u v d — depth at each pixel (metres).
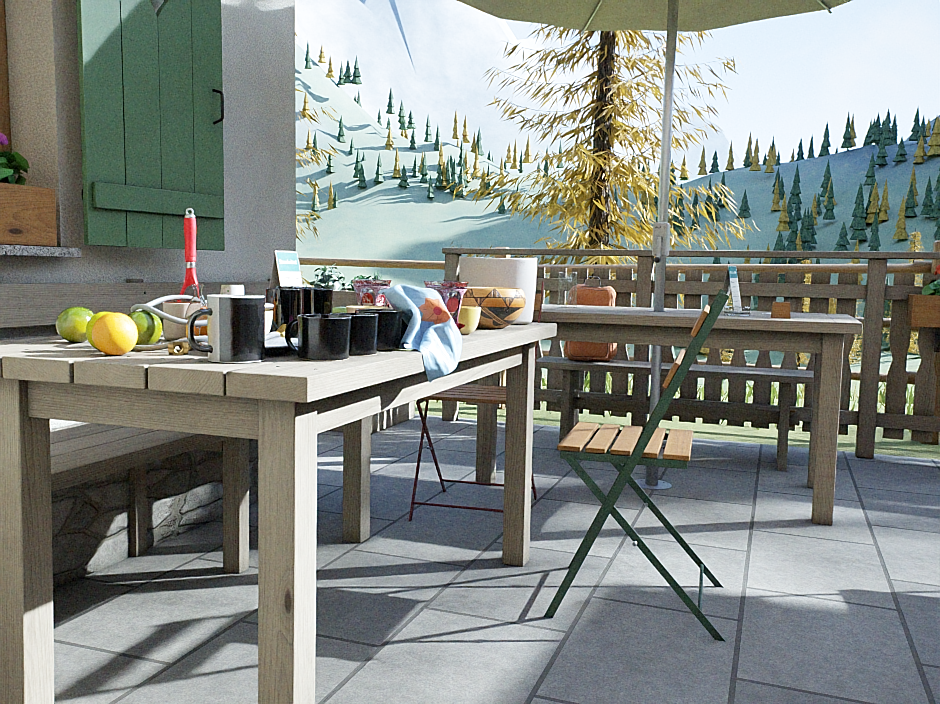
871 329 4.267
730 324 3.157
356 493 2.810
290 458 1.339
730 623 2.246
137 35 2.428
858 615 2.326
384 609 2.283
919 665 2.042
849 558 2.789
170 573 2.523
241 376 1.294
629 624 2.222
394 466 3.914
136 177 2.453
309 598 1.402
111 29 2.357
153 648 2.036
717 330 3.245
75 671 1.921
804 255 4.325
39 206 2.205
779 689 1.901
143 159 2.469
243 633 2.123
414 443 4.435
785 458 3.988
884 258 4.207
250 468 3.239
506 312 2.283
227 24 2.984
